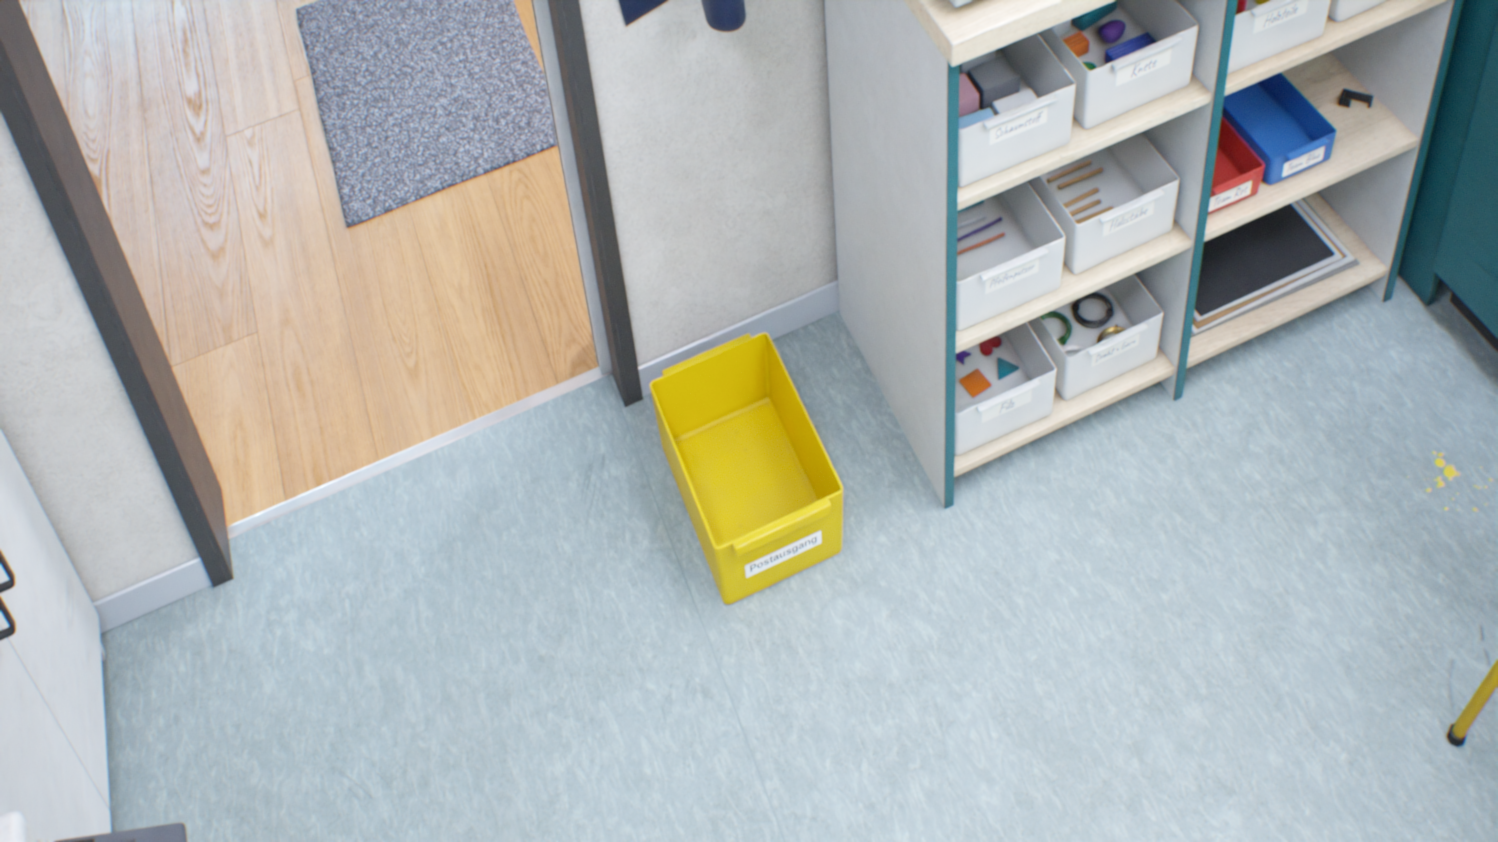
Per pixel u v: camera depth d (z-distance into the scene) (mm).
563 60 2637
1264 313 2978
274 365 3325
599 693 2698
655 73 2716
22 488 2565
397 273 3467
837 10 2701
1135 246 2729
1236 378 2979
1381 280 3044
